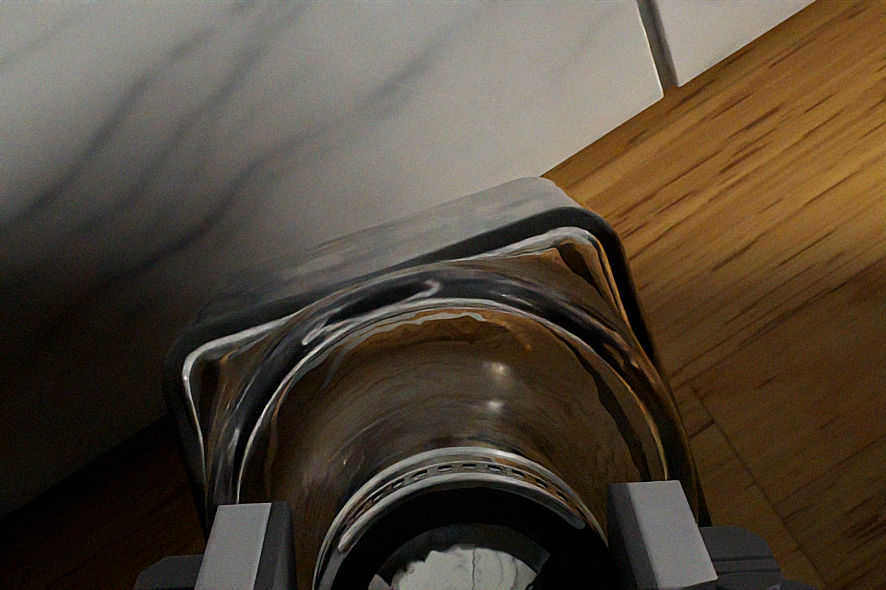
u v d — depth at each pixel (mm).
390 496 229
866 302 423
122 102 359
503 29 396
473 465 235
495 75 406
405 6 377
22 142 355
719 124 441
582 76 421
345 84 385
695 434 421
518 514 229
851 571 407
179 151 377
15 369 403
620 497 232
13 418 415
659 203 438
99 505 442
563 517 229
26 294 387
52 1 333
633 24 415
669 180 439
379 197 418
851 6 443
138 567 436
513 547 226
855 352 420
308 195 406
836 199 431
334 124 393
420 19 382
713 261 432
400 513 229
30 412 416
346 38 375
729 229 433
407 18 380
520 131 425
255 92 375
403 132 406
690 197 437
